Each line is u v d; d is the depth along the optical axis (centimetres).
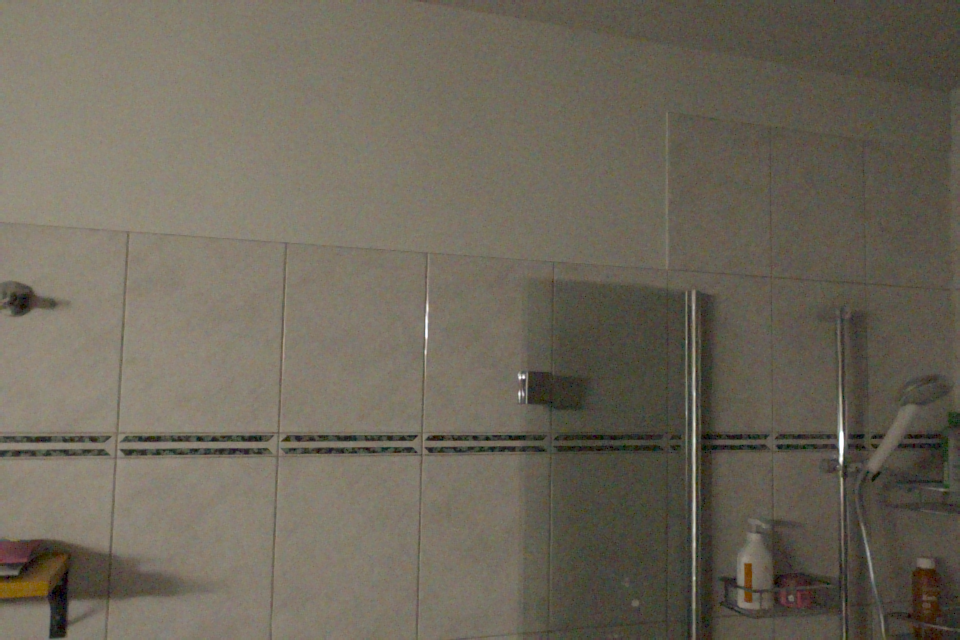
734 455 168.9
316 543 140.8
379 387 146.1
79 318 131.3
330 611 140.7
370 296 146.8
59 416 129.4
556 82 162.6
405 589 145.1
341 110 148.2
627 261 164.9
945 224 191.9
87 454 130.3
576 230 161.7
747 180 174.7
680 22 161.1
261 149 143.2
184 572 133.7
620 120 166.7
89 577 129.2
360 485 143.9
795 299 176.6
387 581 144.2
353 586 142.3
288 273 142.4
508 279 155.5
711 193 171.6
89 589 129.1
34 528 127.2
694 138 171.2
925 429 185.7
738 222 173.2
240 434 138.0
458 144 155.0
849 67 182.0
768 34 165.8
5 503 126.2
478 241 154.9
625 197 165.8
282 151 144.3
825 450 176.6
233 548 136.4
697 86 173.2
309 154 145.8
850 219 182.9
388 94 151.3
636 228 166.1
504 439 153.0
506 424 153.4
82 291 131.7
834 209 181.7
